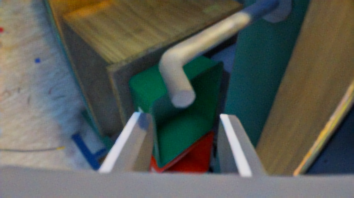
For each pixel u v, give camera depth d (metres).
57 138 1.080
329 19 0.087
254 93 0.168
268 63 0.146
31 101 0.896
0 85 0.780
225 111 0.205
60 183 0.051
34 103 0.910
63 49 0.690
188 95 0.073
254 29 0.142
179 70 0.078
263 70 0.152
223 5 0.645
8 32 0.712
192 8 0.633
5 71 0.768
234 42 0.694
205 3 0.654
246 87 0.171
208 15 0.605
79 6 0.635
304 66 0.106
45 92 0.918
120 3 0.657
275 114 0.133
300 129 0.125
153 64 0.516
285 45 0.131
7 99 0.823
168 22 0.580
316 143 0.121
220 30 0.097
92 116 0.909
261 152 0.160
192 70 0.492
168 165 0.611
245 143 0.090
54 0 0.581
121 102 0.513
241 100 0.182
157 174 0.055
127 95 0.514
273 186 0.052
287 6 0.117
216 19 0.590
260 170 0.074
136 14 0.610
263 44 0.142
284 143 0.139
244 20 0.105
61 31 0.639
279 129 0.136
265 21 0.134
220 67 0.518
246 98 0.177
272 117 0.136
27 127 0.942
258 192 0.050
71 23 0.581
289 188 0.051
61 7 0.604
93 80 0.800
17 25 0.720
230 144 0.090
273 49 0.139
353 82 0.092
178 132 0.651
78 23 0.580
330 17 0.087
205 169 0.851
